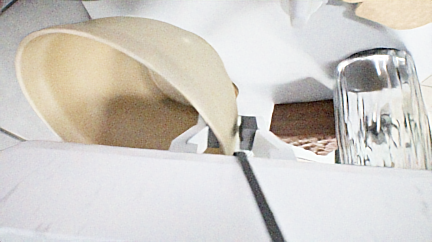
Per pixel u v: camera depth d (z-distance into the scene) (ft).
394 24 0.593
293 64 0.868
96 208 0.206
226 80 0.441
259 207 0.196
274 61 0.882
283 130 1.018
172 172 0.252
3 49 0.649
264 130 0.388
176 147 0.324
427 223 0.219
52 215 0.196
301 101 1.068
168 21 0.846
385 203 0.238
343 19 0.652
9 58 0.673
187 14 0.793
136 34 0.331
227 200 0.226
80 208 0.204
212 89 0.368
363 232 0.207
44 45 0.391
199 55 0.389
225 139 0.357
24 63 0.403
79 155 0.261
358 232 0.207
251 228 0.202
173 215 0.207
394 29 0.635
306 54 0.806
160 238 0.188
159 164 0.260
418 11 0.546
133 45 0.295
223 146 0.351
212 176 0.252
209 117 0.324
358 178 0.267
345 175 0.269
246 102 1.213
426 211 0.232
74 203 0.208
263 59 0.889
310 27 0.705
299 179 0.258
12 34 0.665
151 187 0.232
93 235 0.185
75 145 0.278
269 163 0.279
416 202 0.242
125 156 0.266
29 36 0.327
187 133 0.358
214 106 0.353
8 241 0.177
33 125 0.808
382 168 0.290
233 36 0.826
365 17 0.599
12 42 0.671
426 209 0.234
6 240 0.177
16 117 0.738
